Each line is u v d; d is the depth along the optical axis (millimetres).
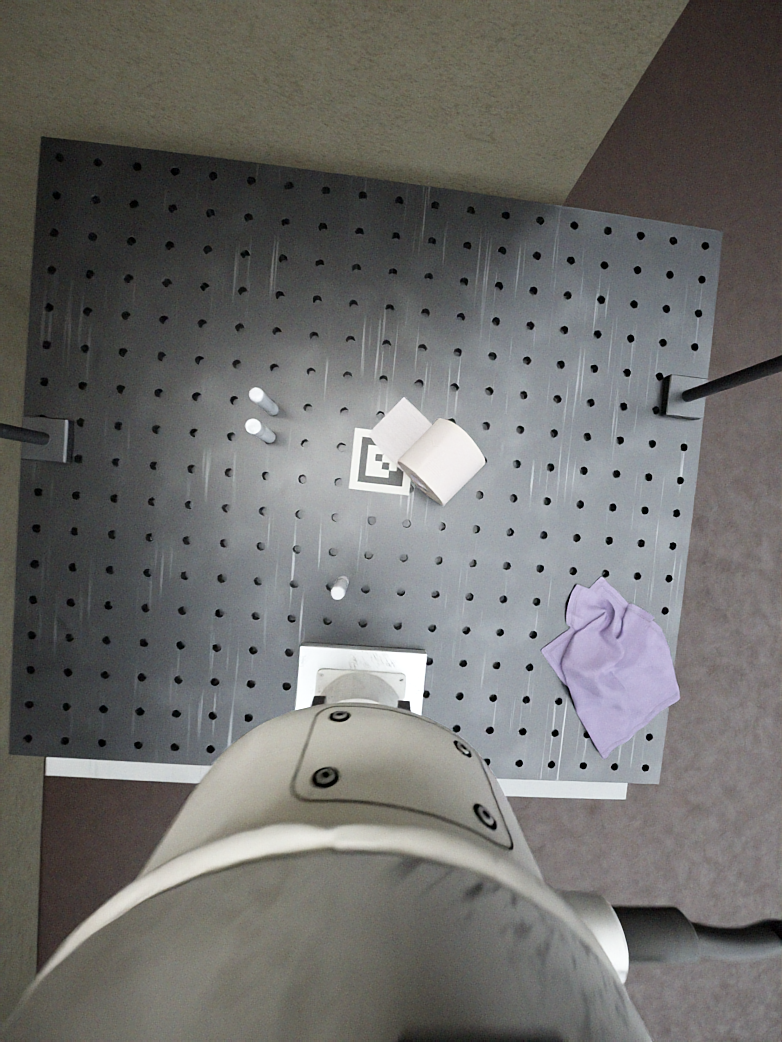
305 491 510
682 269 528
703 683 1330
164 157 480
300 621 518
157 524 501
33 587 495
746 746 1351
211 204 487
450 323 512
